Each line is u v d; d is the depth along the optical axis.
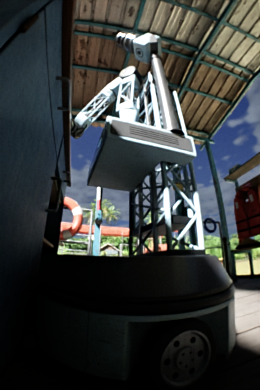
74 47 2.377
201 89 2.845
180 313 0.280
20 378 0.253
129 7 1.827
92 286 0.331
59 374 0.296
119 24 2.082
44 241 0.786
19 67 0.231
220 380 0.247
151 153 0.568
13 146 0.269
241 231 2.142
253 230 1.955
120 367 0.237
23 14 0.196
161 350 0.255
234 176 2.494
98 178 0.738
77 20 2.014
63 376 0.290
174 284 0.316
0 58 0.174
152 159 0.598
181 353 0.259
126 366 0.236
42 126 0.430
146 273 0.335
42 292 0.389
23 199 0.351
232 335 0.306
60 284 0.365
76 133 1.033
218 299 0.312
